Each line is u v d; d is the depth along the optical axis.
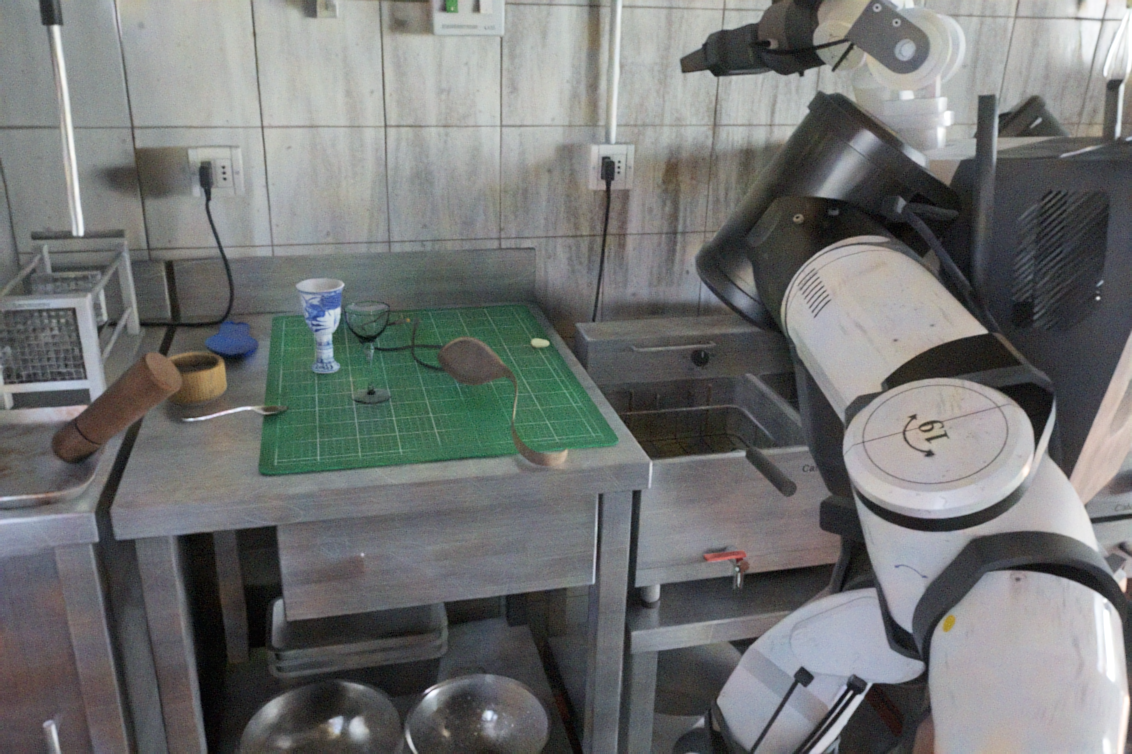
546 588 1.259
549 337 1.622
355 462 1.168
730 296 0.653
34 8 1.467
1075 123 1.991
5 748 1.179
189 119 1.577
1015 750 0.339
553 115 1.720
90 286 1.387
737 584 1.388
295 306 1.705
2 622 1.118
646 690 1.476
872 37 0.756
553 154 1.746
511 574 1.238
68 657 1.154
